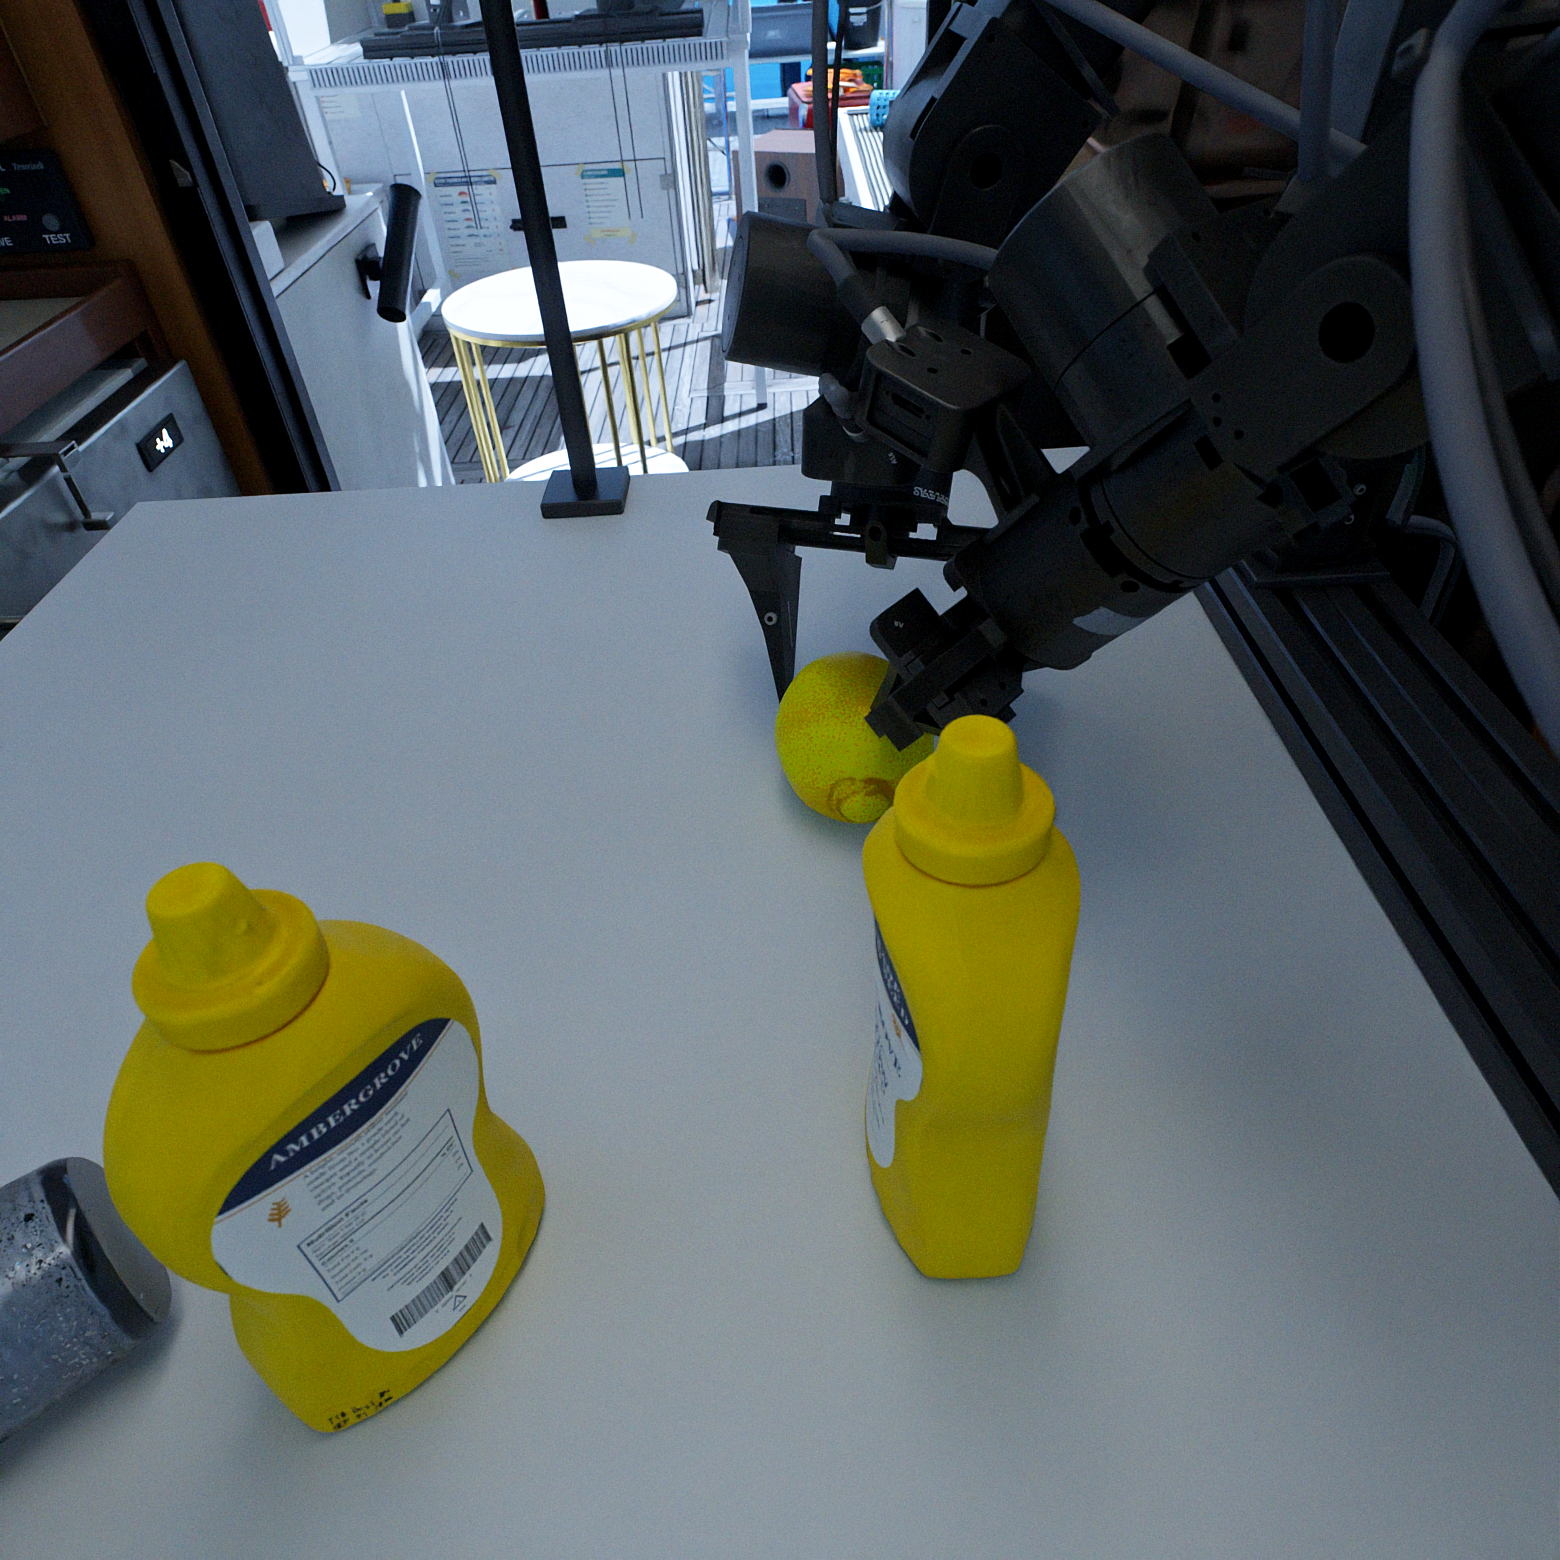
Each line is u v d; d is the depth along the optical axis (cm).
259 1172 25.4
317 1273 28.3
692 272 388.7
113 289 113.1
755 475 82.5
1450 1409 31.6
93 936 49.4
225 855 53.1
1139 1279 34.9
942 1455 31.4
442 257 358.3
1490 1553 29.1
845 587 69.0
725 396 325.3
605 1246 36.8
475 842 52.7
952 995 26.8
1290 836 49.6
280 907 26.0
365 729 60.4
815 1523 30.4
